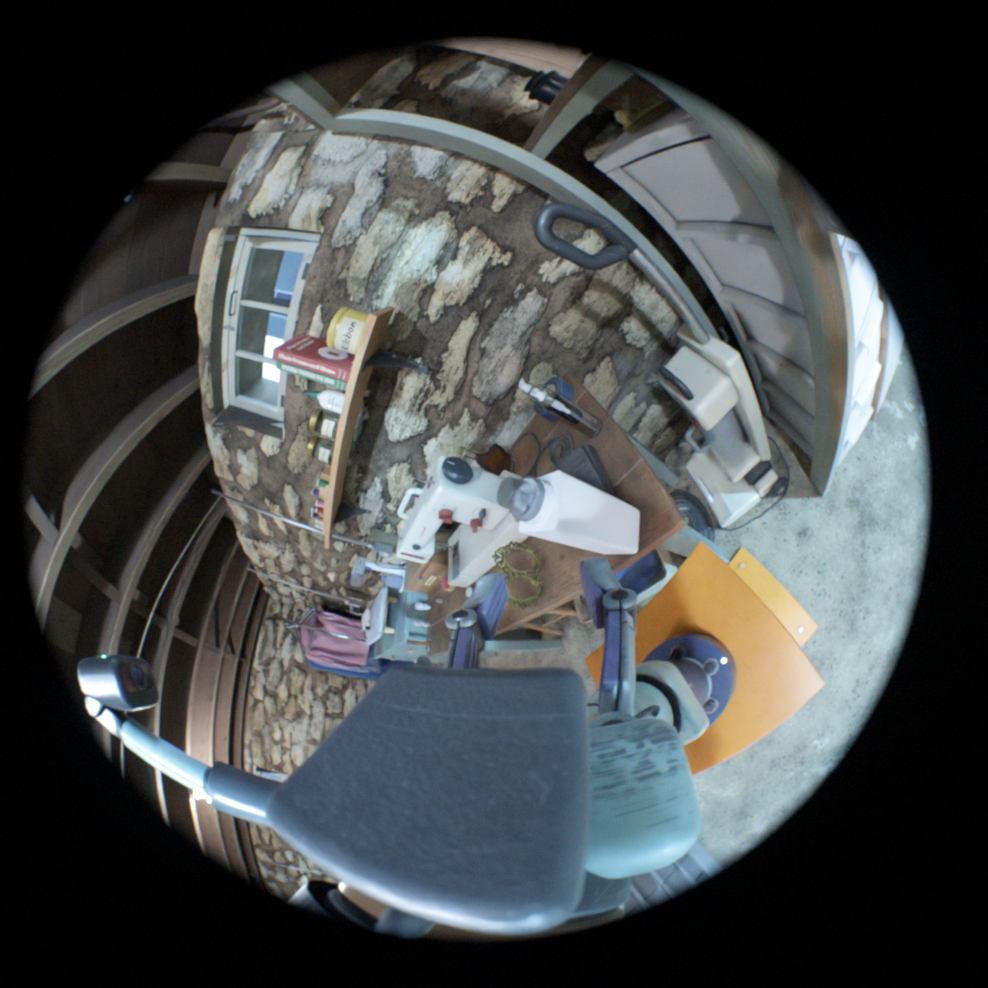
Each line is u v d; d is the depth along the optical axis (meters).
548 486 0.304
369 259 0.461
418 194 0.348
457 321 0.624
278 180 0.184
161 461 0.607
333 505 0.856
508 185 0.327
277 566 1.640
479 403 0.831
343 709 1.848
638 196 0.199
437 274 0.526
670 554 0.875
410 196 0.347
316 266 0.449
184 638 0.660
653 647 0.323
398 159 0.248
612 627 0.059
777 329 0.219
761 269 0.135
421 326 0.632
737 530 0.623
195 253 0.262
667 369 0.447
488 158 0.234
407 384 0.742
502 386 0.765
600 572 0.093
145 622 0.409
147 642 0.363
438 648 0.889
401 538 0.725
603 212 0.291
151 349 0.333
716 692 0.166
